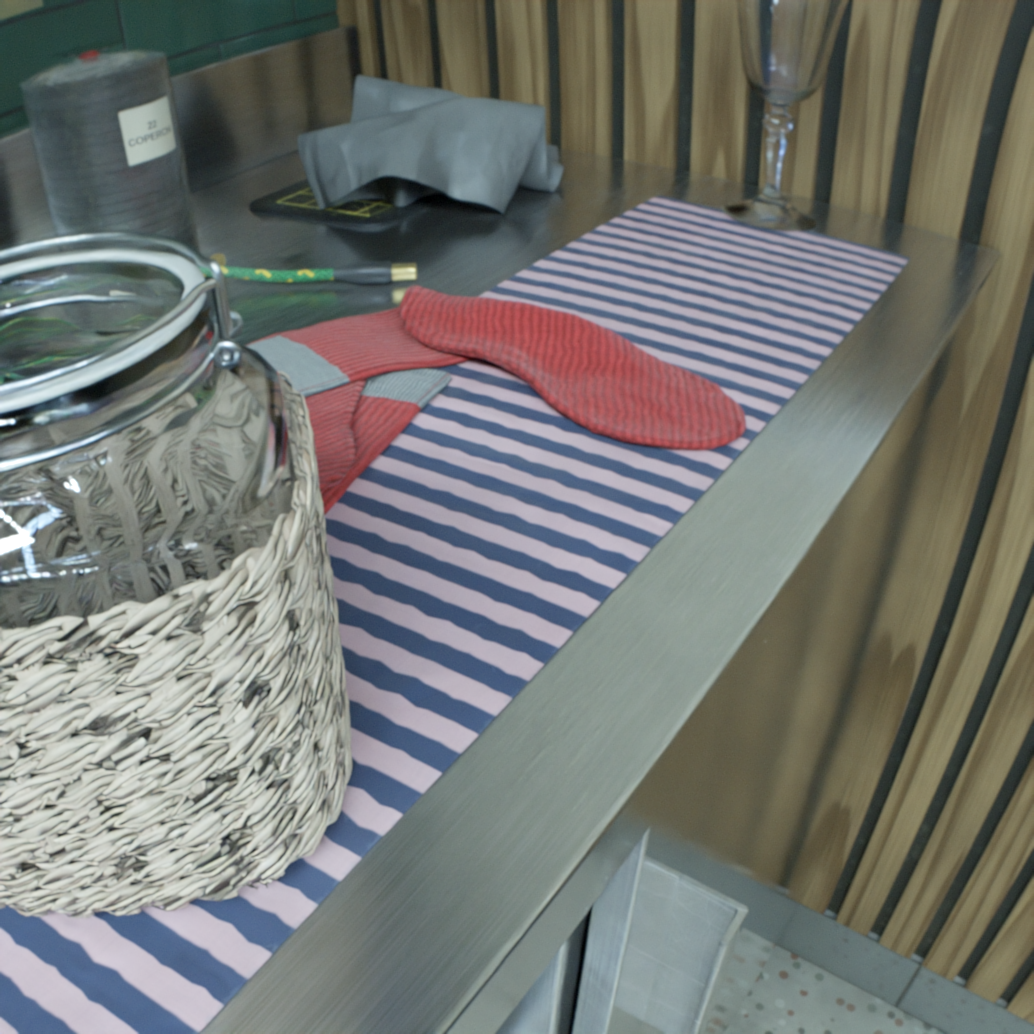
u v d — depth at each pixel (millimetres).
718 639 360
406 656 369
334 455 440
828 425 452
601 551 398
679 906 471
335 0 812
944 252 604
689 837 436
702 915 464
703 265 586
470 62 786
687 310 542
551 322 499
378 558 408
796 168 678
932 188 619
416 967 287
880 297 551
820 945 1233
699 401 460
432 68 821
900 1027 1188
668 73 688
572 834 311
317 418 468
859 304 542
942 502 781
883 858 1075
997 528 759
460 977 283
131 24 680
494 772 330
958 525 784
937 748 939
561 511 418
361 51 840
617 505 418
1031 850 926
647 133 737
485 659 363
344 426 461
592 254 607
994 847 958
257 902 306
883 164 631
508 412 476
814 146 657
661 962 509
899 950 1142
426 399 484
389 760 337
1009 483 726
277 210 714
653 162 752
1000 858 960
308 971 289
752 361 496
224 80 741
